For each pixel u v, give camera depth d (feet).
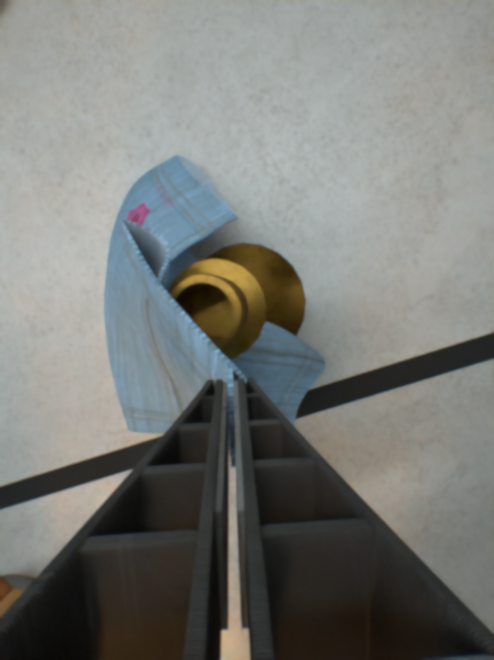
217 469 0.202
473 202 1.008
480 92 0.989
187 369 0.501
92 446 1.132
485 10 0.976
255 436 0.252
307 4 1.006
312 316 1.059
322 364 1.006
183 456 0.252
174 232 0.793
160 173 0.970
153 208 0.882
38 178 1.090
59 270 1.104
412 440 1.062
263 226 1.053
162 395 1.024
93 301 1.102
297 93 1.023
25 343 1.126
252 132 1.038
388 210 1.026
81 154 1.076
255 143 1.039
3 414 1.146
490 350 1.030
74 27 1.054
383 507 1.080
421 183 1.015
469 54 0.985
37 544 1.166
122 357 1.002
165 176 0.948
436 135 1.004
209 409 0.300
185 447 0.250
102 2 1.044
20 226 1.103
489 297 1.021
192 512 0.203
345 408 1.070
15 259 1.111
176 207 0.848
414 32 0.991
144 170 1.066
